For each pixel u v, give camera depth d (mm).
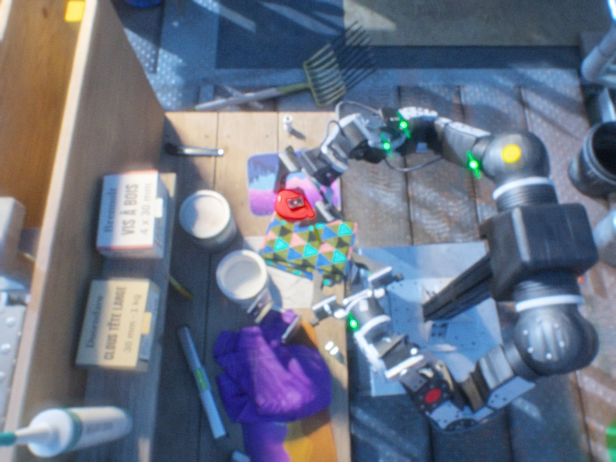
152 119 1126
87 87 788
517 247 731
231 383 1007
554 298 715
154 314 796
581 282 1947
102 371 777
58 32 951
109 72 878
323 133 1224
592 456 1760
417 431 1772
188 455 962
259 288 1022
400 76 2316
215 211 1024
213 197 1034
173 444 968
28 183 842
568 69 2351
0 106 766
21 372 613
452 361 1402
